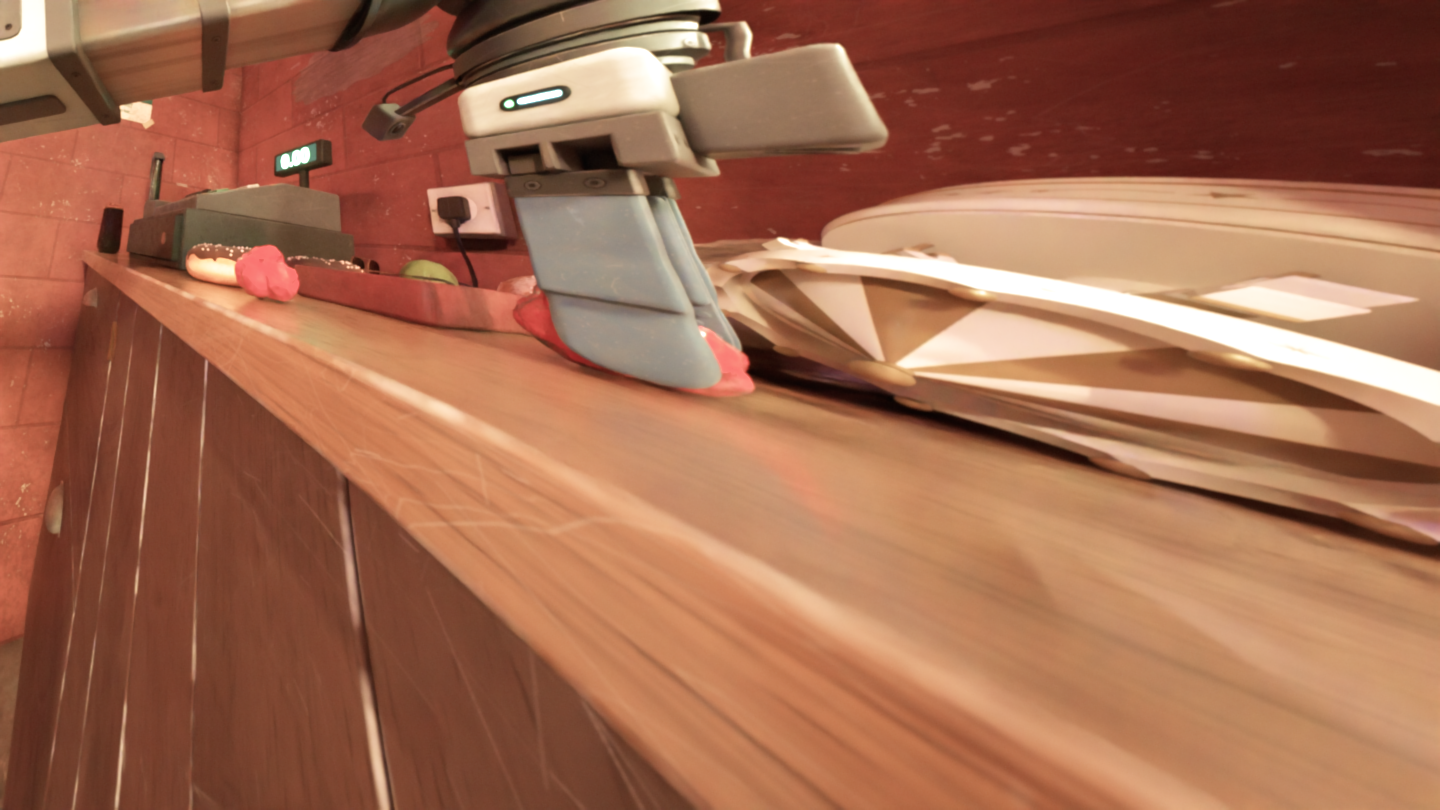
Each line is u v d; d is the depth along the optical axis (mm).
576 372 149
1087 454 207
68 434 743
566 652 64
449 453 78
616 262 137
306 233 594
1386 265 192
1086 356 190
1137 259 211
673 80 143
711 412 130
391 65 770
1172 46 315
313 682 128
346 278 266
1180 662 62
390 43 784
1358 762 54
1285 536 155
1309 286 185
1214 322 180
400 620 106
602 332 141
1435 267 189
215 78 212
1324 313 181
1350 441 180
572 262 145
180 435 247
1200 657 65
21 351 946
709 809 56
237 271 242
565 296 148
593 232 141
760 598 52
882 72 362
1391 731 62
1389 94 291
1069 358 191
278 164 783
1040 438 212
